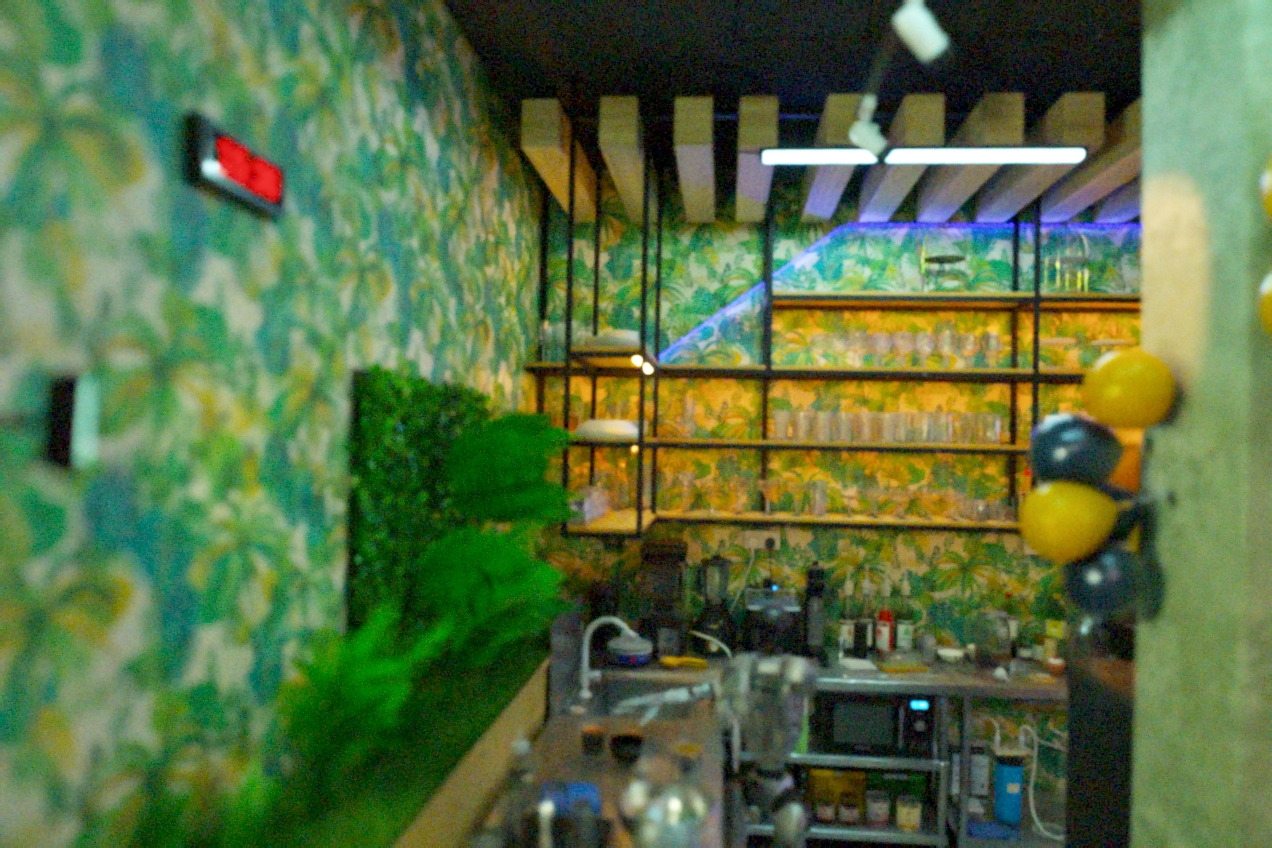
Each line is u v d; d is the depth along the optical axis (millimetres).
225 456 1648
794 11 2845
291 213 1879
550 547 4418
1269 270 1712
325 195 2037
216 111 1591
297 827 1669
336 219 2098
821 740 3774
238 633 1704
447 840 1992
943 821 3637
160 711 1465
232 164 1585
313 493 2010
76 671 1268
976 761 3984
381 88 2349
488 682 2662
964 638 4217
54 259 1211
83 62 1255
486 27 3003
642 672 3722
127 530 1376
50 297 1205
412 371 2472
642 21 2938
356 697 1601
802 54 3161
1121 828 2242
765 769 2782
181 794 1158
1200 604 1864
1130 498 2065
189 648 1544
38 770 1197
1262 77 1717
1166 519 2018
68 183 1233
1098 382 1971
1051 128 3228
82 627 1280
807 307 4272
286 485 1884
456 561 2414
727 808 2834
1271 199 1586
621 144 3239
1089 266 4181
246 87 1689
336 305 2109
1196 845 1849
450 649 2914
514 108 3743
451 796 2017
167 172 1455
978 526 3899
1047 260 4041
